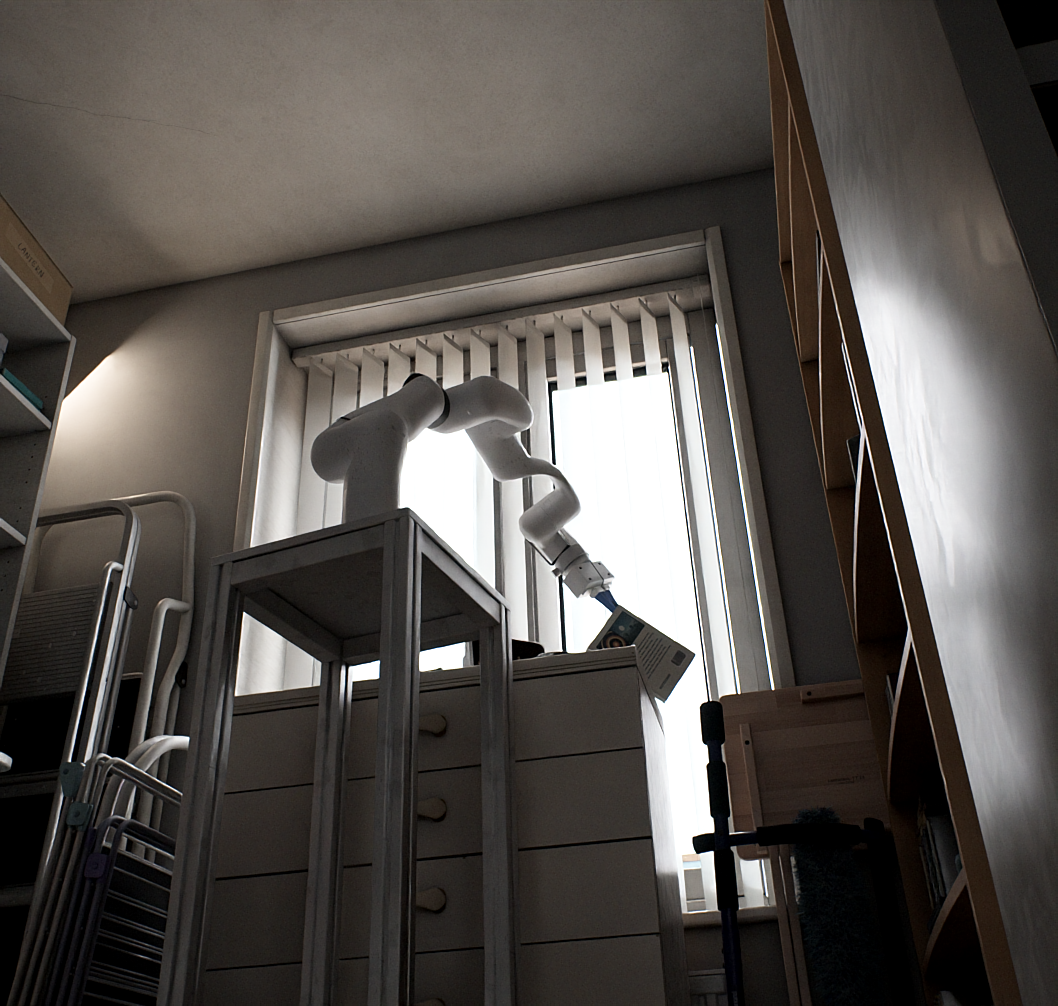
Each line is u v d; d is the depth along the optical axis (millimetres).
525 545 2927
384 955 1309
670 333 3170
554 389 3232
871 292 579
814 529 2497
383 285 3163
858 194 574
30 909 2129
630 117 2897
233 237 3204
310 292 3214
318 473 1943
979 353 364
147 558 2872
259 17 2613
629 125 2919
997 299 332
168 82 2755
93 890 1695
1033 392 308
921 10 373
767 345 2770
